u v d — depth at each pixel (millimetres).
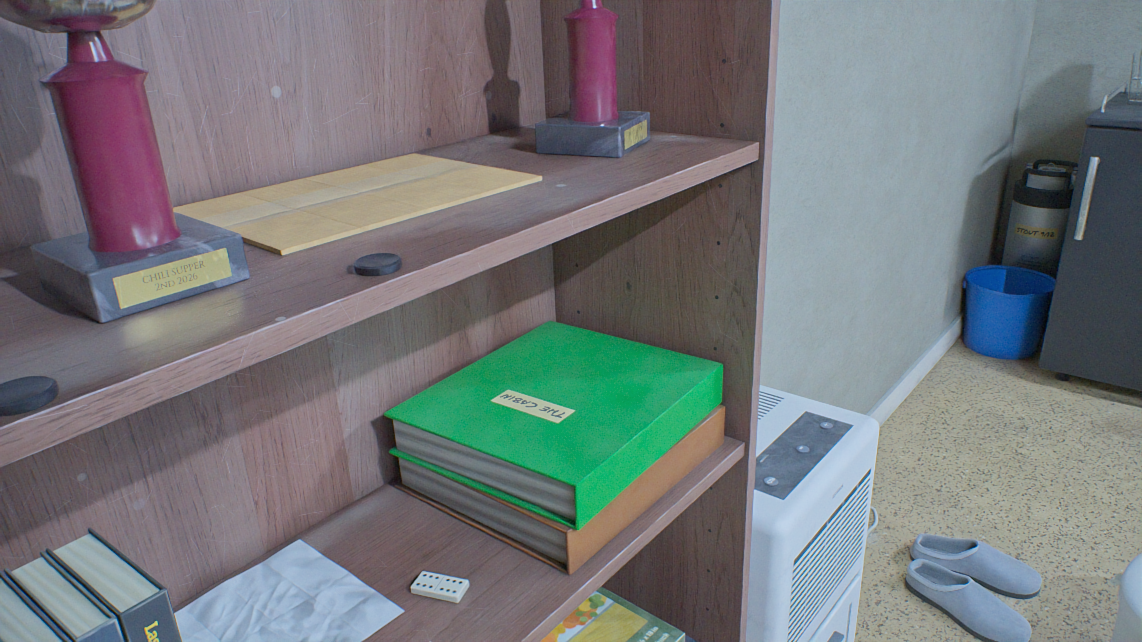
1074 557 1978
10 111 587
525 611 750
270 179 754
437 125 893
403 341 923
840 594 1452
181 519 759
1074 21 2927
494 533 848
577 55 811
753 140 864
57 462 663
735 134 874
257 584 793
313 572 806
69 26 441
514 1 942
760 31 821
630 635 1058
